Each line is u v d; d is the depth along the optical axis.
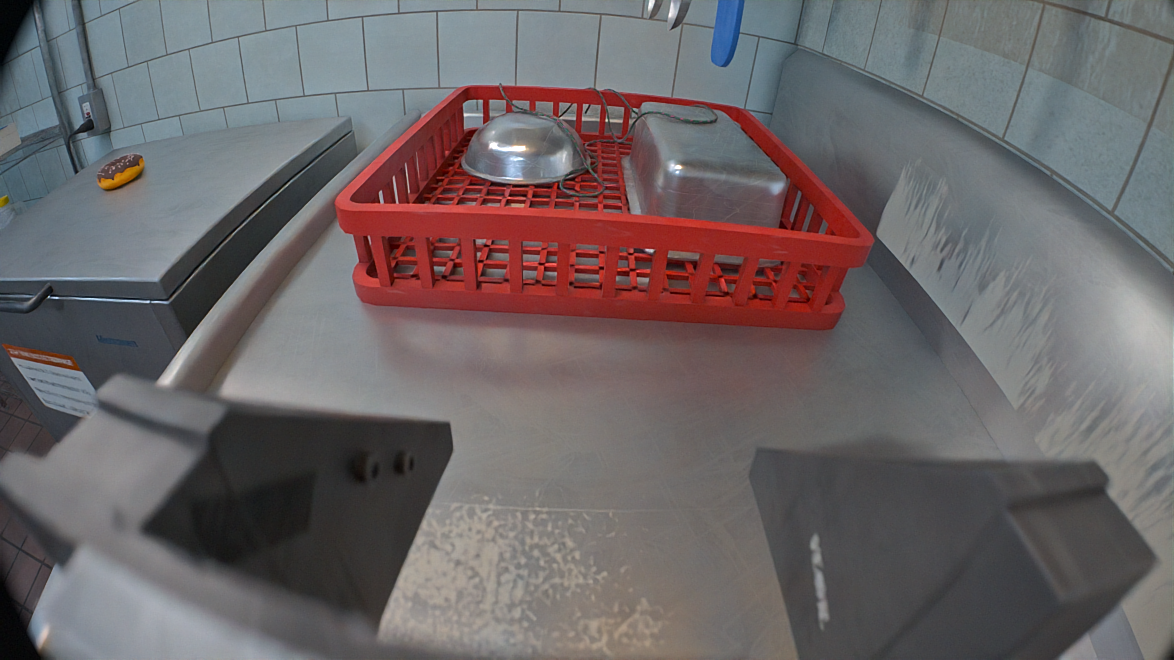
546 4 0.752
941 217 0.432
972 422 0.364
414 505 0.103
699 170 0.458
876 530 0.066
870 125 0.556
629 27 0.786
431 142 0.596
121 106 0.720
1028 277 0.316
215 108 0.788
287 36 0.724
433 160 0.613
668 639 0.223
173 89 0.734
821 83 0.678
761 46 0.809
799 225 0.556
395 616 0.215
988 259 0.366
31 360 0.432
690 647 0.220
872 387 0.392
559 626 0.225
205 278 0.453
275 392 0.323
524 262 0.474
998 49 0.339
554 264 0.476
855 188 0.603
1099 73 0.225
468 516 0.271
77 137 0.729
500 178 0.621
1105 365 0.231
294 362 0.350
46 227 0.442
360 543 0.075
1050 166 0.302
